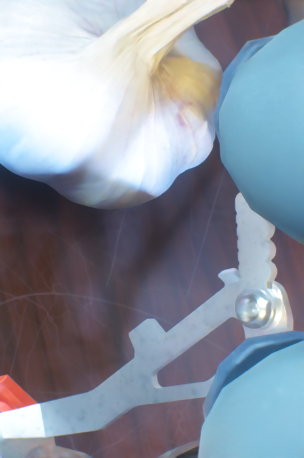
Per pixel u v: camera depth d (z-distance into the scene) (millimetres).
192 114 228
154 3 204
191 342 169
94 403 188
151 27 208
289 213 84
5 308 240
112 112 218
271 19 311
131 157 226
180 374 260
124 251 261
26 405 208
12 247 246
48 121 218
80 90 215
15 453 201
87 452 241
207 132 232
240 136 83
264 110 81
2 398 210
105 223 261
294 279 287
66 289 250
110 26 219
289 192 82
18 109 216
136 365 179
